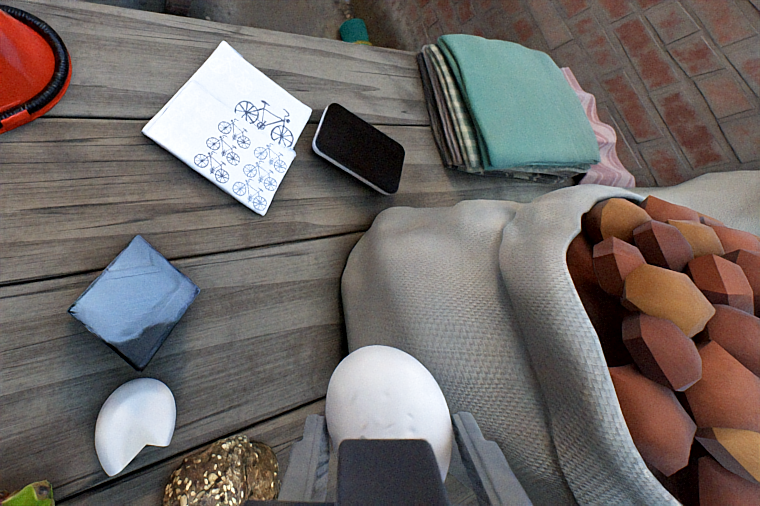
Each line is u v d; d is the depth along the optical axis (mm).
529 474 250
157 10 1714
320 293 452
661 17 1065
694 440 272
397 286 347
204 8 1843
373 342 367
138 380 318
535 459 245
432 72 689
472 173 671
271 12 2041
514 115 629
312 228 484
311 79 595
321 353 422
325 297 452
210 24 551
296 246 464
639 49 1109
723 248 273
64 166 387
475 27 1601
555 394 241
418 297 326
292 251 458
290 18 2089
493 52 691
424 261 343
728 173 560
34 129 389
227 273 414
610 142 900
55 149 390
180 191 429
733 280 236
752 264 242
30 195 363
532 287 258
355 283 424
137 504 306
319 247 477
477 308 298
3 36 338
